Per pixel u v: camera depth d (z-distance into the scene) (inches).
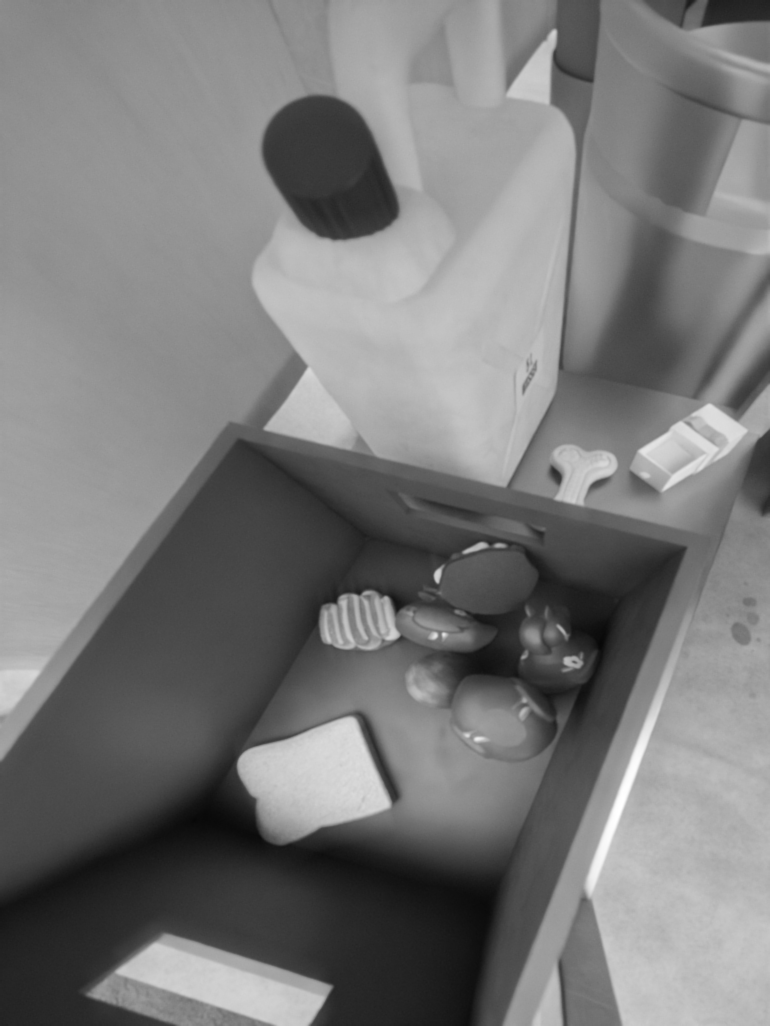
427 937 9.21
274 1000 17.40
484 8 6.44
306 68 8.32
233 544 8.58
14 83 9.51
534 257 8.36
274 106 14.54
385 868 11.27
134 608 7.16
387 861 11.31
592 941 9.80
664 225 12.11
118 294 12.74
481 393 8.79
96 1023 5.86
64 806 7.51
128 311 13.15
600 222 13.50
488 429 10.15
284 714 12.27
